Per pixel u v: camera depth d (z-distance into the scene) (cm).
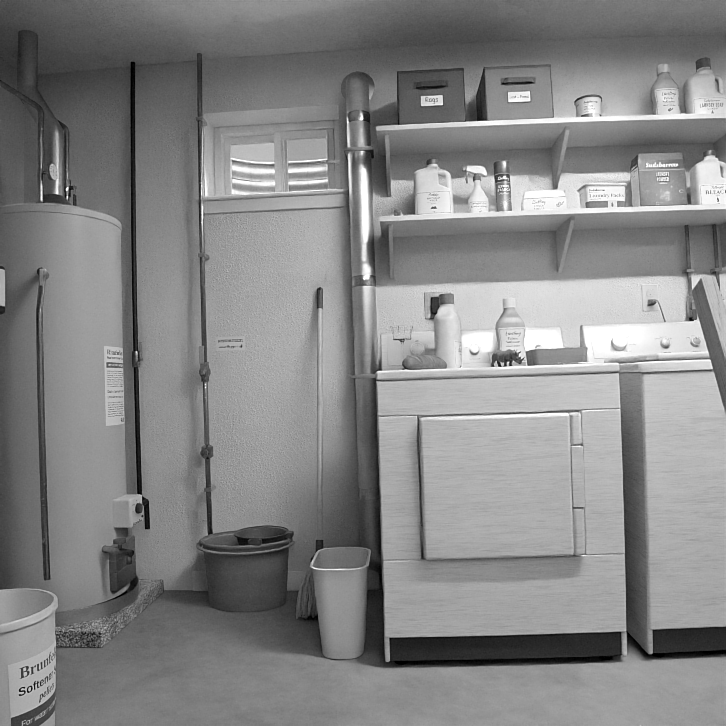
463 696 173.3
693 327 247.6
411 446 192.8
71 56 270.4
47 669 152.0
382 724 160.2
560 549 187.3
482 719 160.6
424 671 189.9
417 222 248.8
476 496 189.1
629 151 268.4
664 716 156.6
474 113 272.7
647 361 202.8
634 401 196.1
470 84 273.1
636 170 250.8
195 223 278.6
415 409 193.0
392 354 254.6
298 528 272.7
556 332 253.9
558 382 190.7
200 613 245.6
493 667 190.6
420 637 192.4
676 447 188.7
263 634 223.1
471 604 190.6
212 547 247.1
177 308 278.1
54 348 223.8
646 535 189.3
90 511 229.0
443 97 245.7
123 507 237.7
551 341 252.3
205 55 276.3
